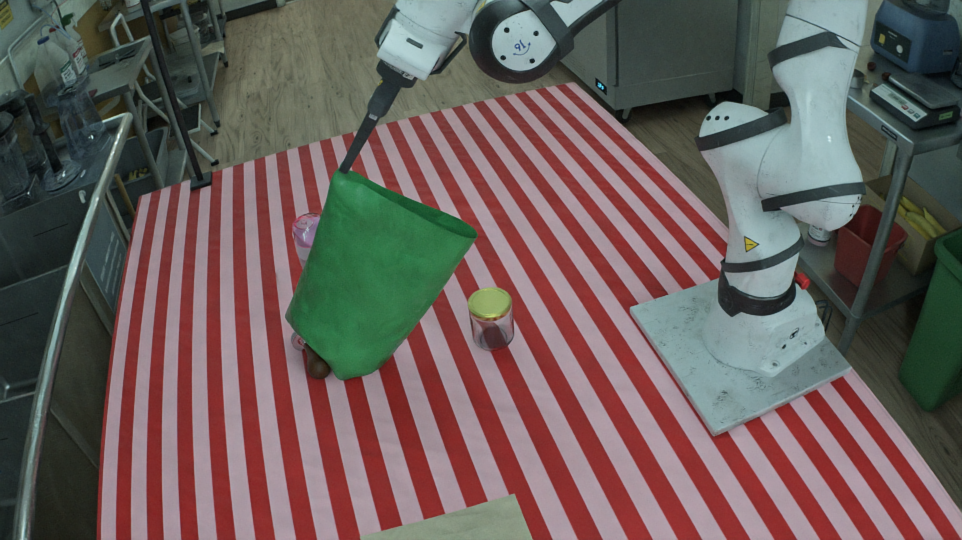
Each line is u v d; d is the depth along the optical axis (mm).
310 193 1510
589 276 1198
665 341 1039
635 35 2843
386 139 1664
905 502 754
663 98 3104
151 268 1365
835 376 937
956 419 1671
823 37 667
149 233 1474
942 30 1490
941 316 1564
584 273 1205
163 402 1062
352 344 1018
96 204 1487
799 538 757
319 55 4422
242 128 3672
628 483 870
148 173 2720
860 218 1905
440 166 1534
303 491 911
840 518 764
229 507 894
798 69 709
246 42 4948
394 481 914
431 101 3612
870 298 1818
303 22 5116
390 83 783
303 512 883
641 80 3006
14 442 1099
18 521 784
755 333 931
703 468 869
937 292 1563
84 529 1046
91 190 1661
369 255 934
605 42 2842
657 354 1041
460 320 1148
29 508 815
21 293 1341
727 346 974
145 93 3153
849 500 782
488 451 939
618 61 2913
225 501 903
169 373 1114
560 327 1110
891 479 789
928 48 1514
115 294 1600
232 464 955
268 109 3823
